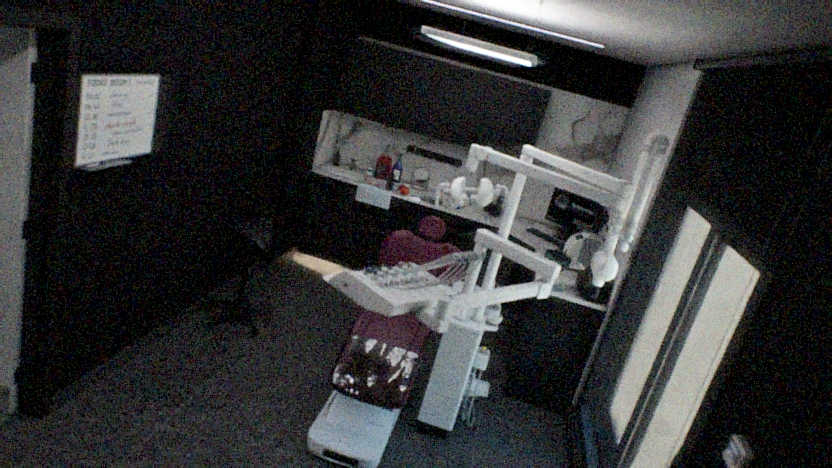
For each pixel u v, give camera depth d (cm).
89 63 279.3
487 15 470.1
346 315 526.4
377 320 391.8
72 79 270.3
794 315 185.0
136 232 357.0
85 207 306.3
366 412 369.4
